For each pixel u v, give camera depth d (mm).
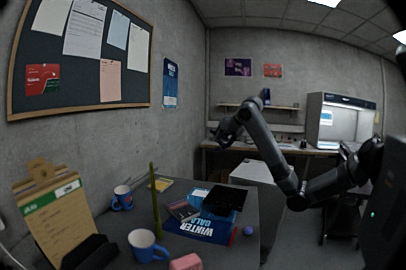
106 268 361
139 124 1002
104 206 705
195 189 976
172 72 1386
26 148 326
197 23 1940
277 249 1256
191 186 1014
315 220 1555
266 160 570
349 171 366
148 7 878
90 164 633
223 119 681
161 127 1289
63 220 316
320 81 2030
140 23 831
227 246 520
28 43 253
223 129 676
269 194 1038
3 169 226
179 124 1646
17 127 288
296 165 2396
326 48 1861
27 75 290
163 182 1015
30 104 326
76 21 418
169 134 1439
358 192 946
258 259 437
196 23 1900
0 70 181
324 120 2050
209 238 568
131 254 453
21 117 293
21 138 306
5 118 237
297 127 2250
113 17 609
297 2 1217
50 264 247
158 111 1224
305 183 561
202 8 1737
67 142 509
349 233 940
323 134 2092
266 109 2394
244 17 1882
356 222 1042
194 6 1686
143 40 900
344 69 1822
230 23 2150
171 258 460
